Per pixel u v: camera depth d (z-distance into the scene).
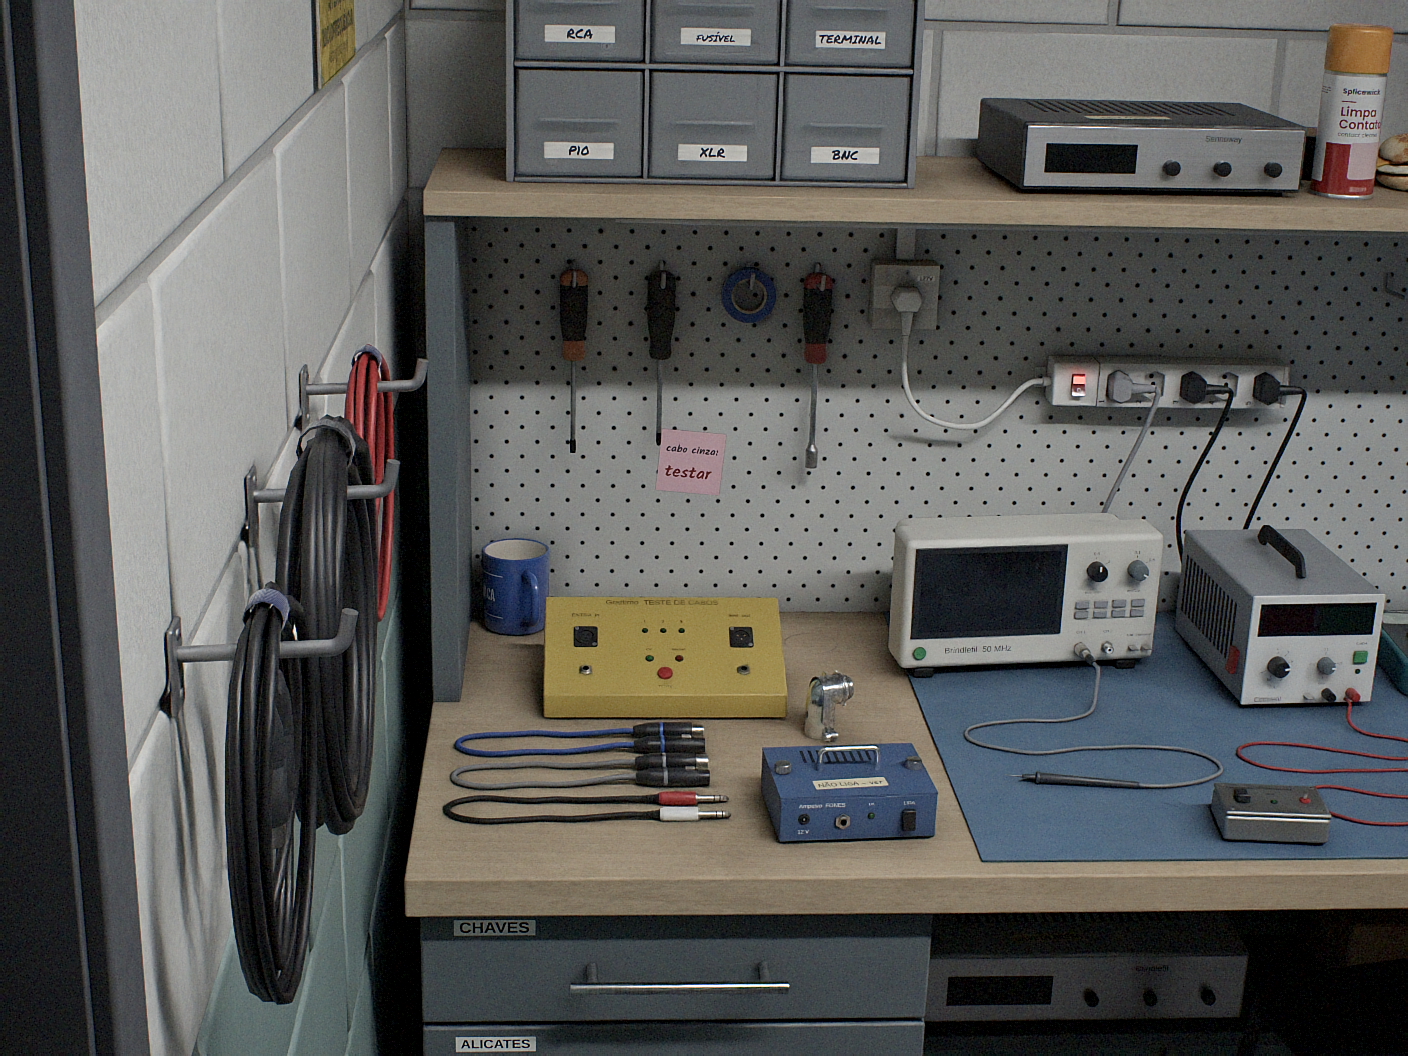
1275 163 2.049
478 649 2.312
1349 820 1.947
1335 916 2.479
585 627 2.194
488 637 2.348
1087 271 2.335
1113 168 2.046
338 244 1.617
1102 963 2.402
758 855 1.859
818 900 1.831
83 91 0.767
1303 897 1.860
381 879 2.019
